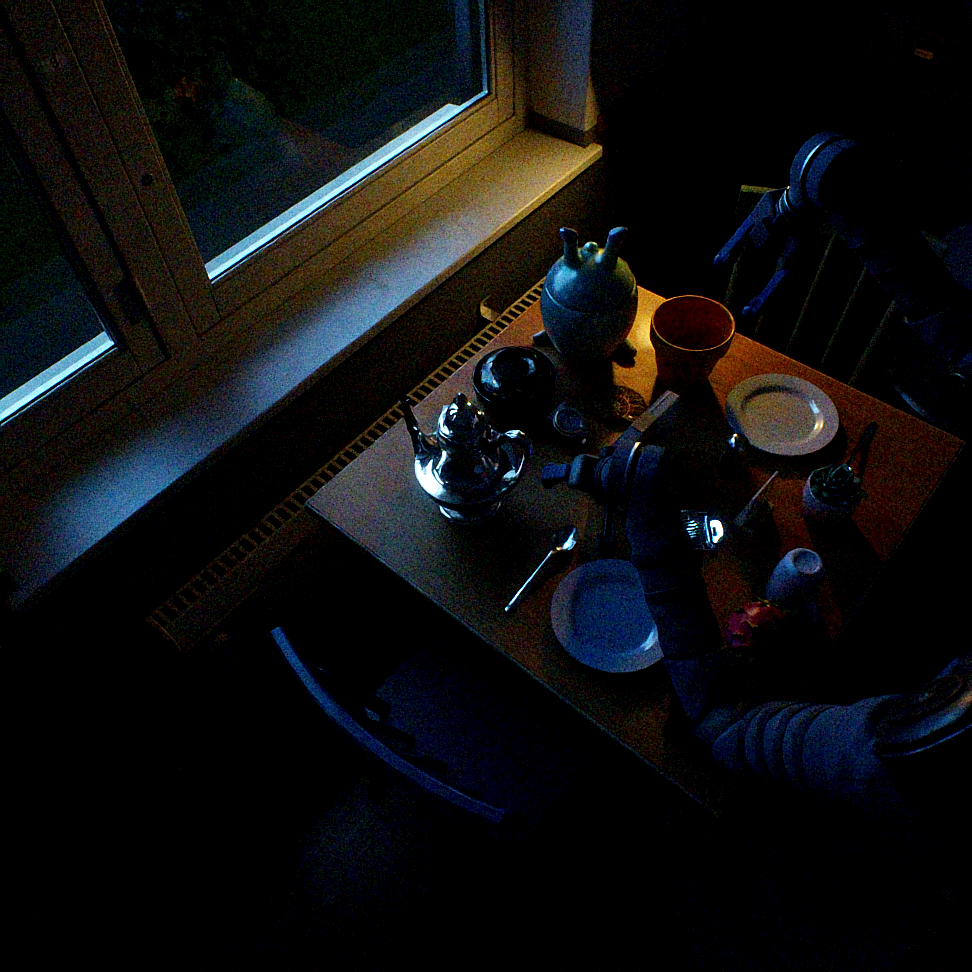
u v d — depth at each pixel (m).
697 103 2.134
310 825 1.813
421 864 1.754
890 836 1.133
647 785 1.824
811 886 1.438
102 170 1.165
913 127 1.972
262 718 1.963
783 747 0.819
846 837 1.270
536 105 1.834
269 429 1.489
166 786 1.820
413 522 1.379
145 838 1.816
